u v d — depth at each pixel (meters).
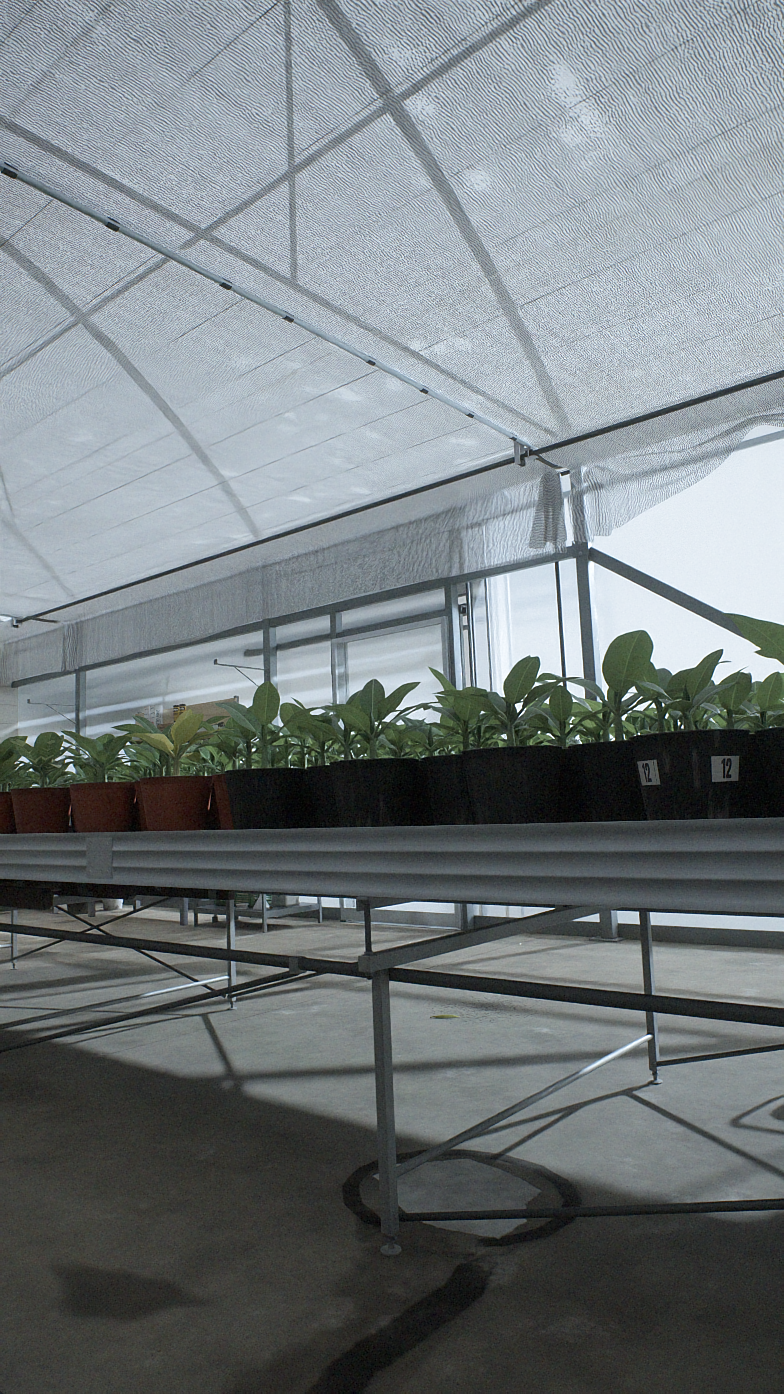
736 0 2.182
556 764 1.600
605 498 5.256
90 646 8.603
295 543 6.567
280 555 6.890
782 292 3.509
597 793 1.558
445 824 1.771
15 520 5.838
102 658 8.460
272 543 6.554
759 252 3.233
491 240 3.124
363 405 4.394
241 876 1.931
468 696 1.636
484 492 5.676
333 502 5.791
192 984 3.596
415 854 1.629
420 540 6.065
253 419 4.492
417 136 2.607
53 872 2.429
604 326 3.736
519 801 1.564
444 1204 1.823
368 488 5.548
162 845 2.120
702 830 1.293
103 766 2.506
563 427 4.703
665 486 4.937
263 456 4.978
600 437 4.855
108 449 4.786
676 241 3.165
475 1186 1.904
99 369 3.916
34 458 4.837
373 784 1.778
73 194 2.753
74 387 4.071
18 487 5.270
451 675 5.967
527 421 4.599
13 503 5.536
